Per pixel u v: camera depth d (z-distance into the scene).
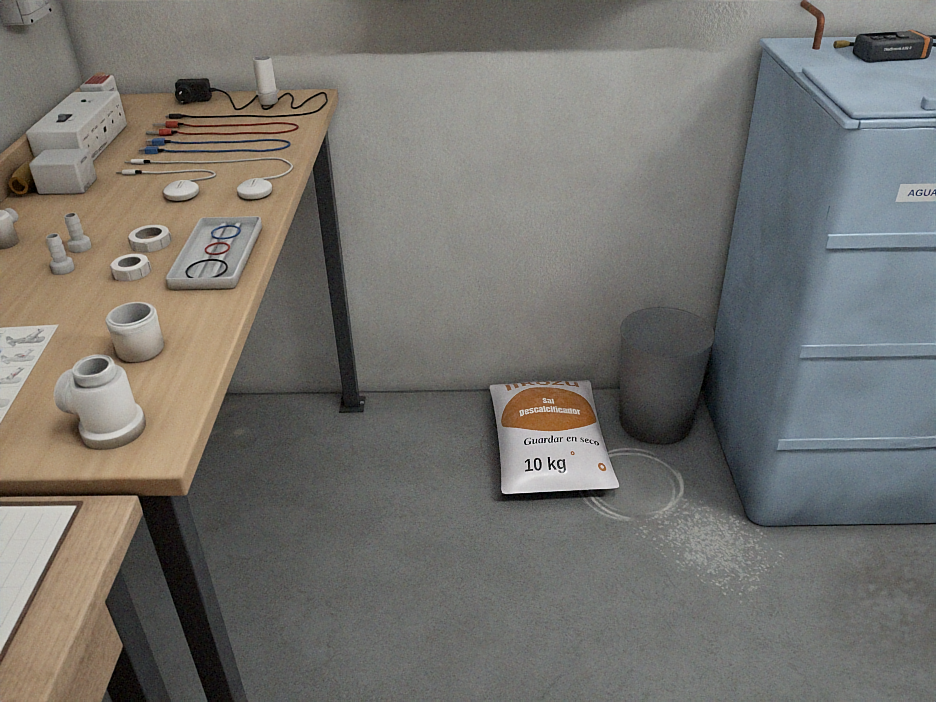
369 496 2.149
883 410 1.823
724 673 1.711
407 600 1.880
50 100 1.837
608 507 2.097
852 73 1.634
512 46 1.938
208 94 1.912
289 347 2.419
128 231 1.393
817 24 1.790
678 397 2.179
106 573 0.837
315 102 1.896
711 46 1.935
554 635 1.796
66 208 1.472
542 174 2.116
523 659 1.750
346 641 1.796
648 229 2.201
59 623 0.781
